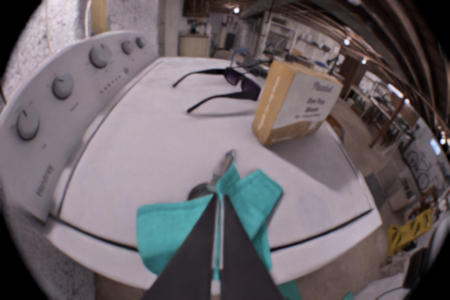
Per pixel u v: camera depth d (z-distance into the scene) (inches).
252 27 180.29
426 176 53.61
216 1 92.79
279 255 4.38
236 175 5.74
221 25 187.54
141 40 13.00
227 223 2.95
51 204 2.96
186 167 6.60
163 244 3.35
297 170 7.53
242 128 9.25
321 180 7.26
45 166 3.16
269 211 5.33
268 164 7.52
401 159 97.82
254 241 4.69
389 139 103.50
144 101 9.89
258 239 4.76
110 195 4.76
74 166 5.05
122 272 2.82
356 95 155.13
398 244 22.22
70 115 5.38
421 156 69.18
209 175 6.52
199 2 69.59
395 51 28.00
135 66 13.20
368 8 13.98
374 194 53.17
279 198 6.20
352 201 6.39
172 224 4.11
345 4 23.68
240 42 204.71
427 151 56.36
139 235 3.48
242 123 9.62
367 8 14.22
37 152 2.65
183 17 78.41
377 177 63.07
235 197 4.96
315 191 6.68
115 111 8.61
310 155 8.58
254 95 10.89
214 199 3.96
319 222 5.44
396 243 24.67
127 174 5.68
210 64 18.43
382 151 92.55
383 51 35.84
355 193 6.83
